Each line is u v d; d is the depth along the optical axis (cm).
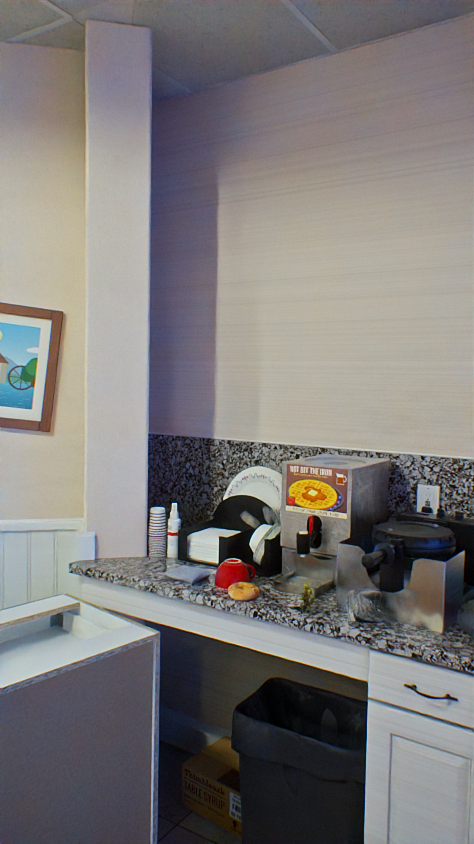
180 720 270.9
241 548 213.9
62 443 233.3
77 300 231.3
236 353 250.1
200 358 259.2
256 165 242.1
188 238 260.0
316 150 229.0
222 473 253.5
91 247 210.2
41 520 233.2
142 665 176.7
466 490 204.4
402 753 155.1
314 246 230.9
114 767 171.8
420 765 152.9
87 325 211.6
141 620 221.1
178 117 260.2
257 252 243.3
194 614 188.3
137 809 178.3
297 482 195.8
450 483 206.9
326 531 191.4
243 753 179.1
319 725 200.1
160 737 276.7
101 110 208.2
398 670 154.7
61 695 158.8
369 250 220.1
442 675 149.2
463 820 148.5
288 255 236.5
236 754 240.7
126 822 175.8
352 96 221.3
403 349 215.2
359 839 172.2
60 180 227.6
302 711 200.7
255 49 222.5
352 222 223.0
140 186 212.1
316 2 194.5
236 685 256.2
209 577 198.1
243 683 254.4
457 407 206.7
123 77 209.0
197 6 197.8
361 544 194.9
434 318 209.5
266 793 182.3
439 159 206.7
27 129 224.4
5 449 229.4
